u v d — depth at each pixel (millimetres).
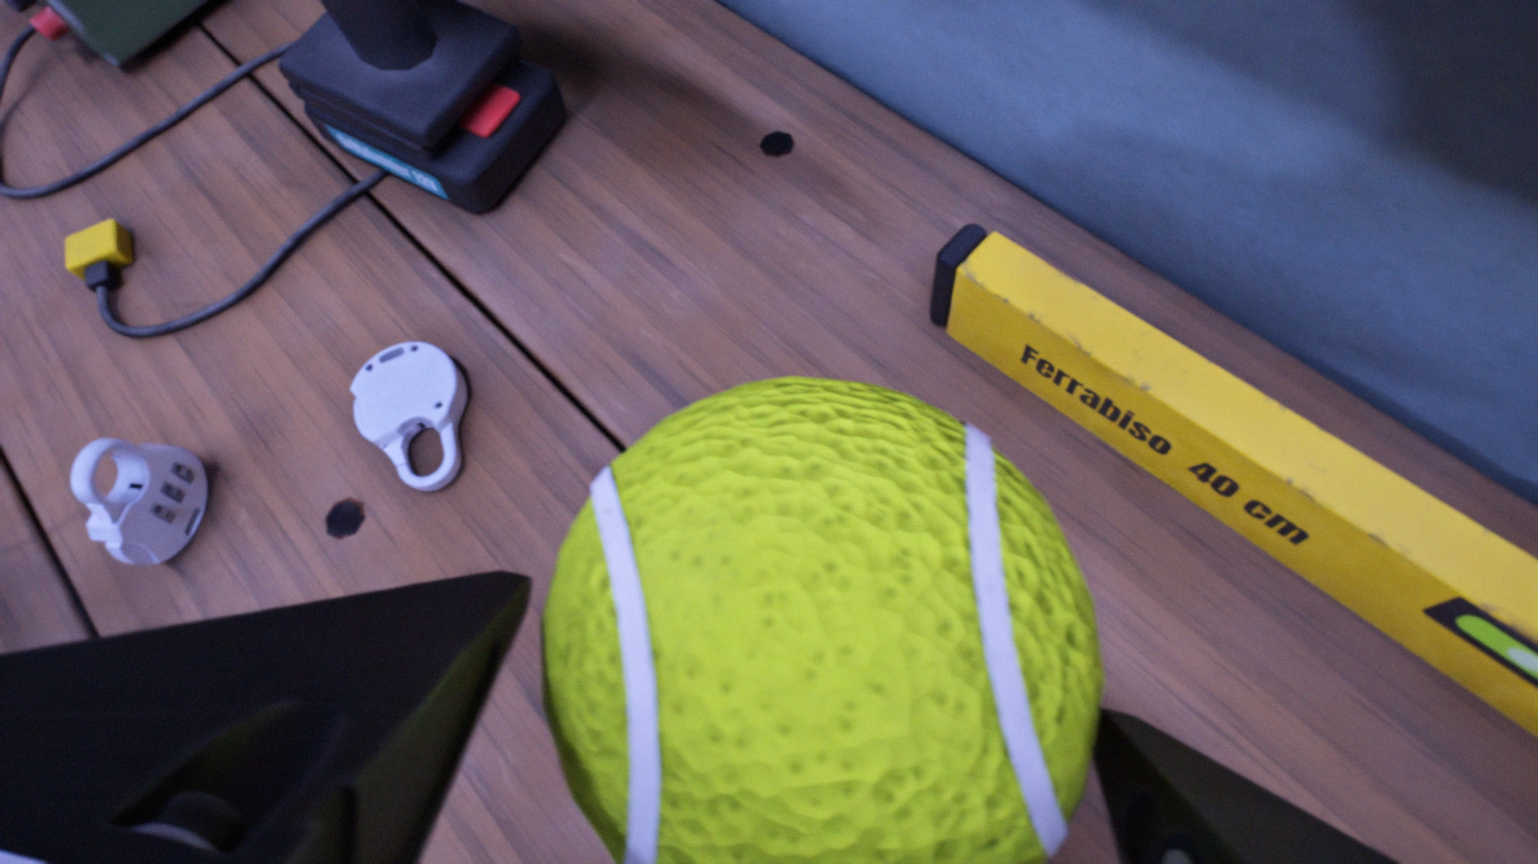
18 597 370
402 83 390
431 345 379
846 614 81
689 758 82
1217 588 301
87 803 53
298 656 77
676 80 451
